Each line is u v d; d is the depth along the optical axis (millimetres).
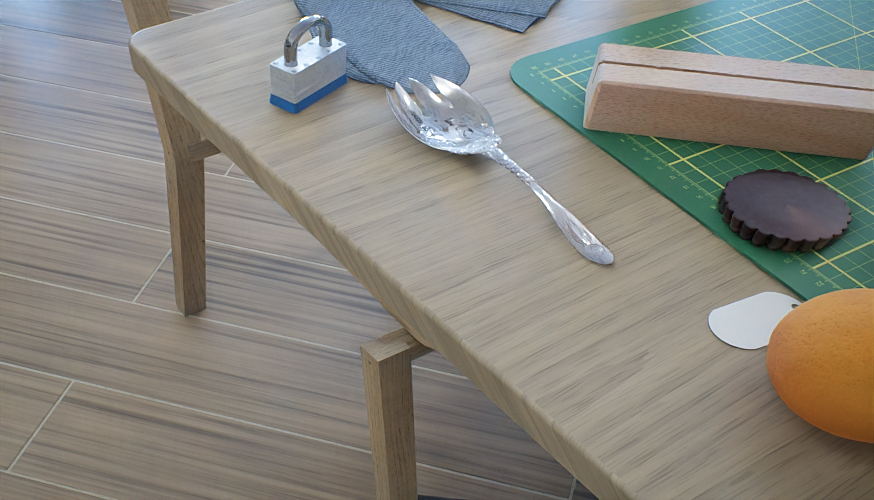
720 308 476
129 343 1309
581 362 451
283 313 1356
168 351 1301
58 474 1163
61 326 1327
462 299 477
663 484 406
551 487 1171
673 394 439
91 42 1820
